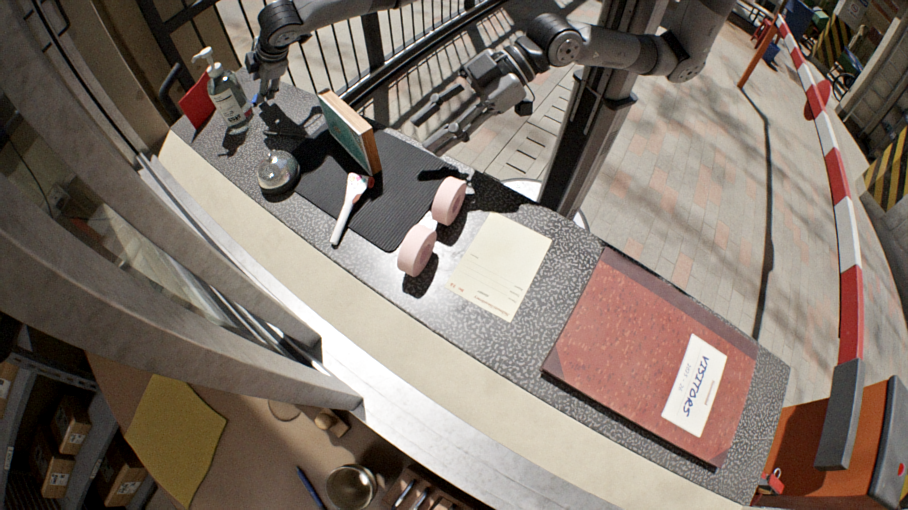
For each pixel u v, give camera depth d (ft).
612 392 1.339
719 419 1.244
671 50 1.568
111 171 0.383
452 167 1.922
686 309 1.500
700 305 1.575
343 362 1.374
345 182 1.876
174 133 2.142
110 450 2.838
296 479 1.766
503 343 1.507
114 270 0.303
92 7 0.985
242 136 2.096
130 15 2.290
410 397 1.318
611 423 1.336
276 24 1.400
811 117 3.556
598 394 1.337
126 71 1.528
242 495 1.673
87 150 0.323
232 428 1.877
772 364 1.400
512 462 1.202
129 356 0.283
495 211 1.811
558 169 3.635
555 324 1.545
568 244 1.729
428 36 7.239
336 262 1.676
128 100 1.671
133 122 1.805
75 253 0.224
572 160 3.343
